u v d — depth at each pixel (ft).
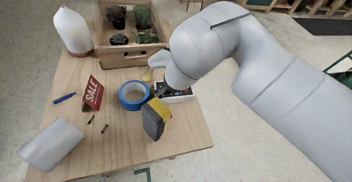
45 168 1.036
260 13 8.838
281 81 0.416
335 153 0.369
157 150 1.453
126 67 2.002
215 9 0.552
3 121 3.142
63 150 1.118
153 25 2.685
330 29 9.112
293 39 7.547
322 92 0.382
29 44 4.509
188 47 0.510
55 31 5.034
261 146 3.770
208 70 0.578
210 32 0.507
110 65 1.889
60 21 1.598
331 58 7.030
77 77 1.800
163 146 1.485
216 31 0.516
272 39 0.486
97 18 2.020
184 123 1.671
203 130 1.659
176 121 1.670
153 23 2.651
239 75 0.489
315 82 0.394
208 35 0.503
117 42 1.943
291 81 0.408
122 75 1.931
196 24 0.513
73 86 1.719
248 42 0.552
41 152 1.021
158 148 1.466
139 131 1.535
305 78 0.402
